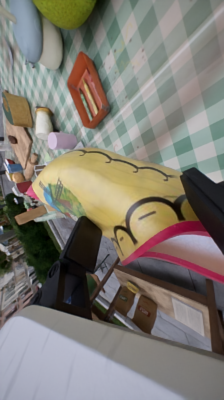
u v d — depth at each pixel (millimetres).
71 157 88
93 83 227
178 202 67
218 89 138
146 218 63
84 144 326
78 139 334
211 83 140
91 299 1184
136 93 195
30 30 197
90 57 222
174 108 171
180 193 73
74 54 241
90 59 212
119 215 77
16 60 384
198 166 179
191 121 164
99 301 3016
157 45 157
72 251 73
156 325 1765
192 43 138
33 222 3661
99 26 193
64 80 285
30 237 3510
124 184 76
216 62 132
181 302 903
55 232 3396
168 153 198
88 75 228
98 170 78
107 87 223
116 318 2616
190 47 140
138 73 183
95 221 101
